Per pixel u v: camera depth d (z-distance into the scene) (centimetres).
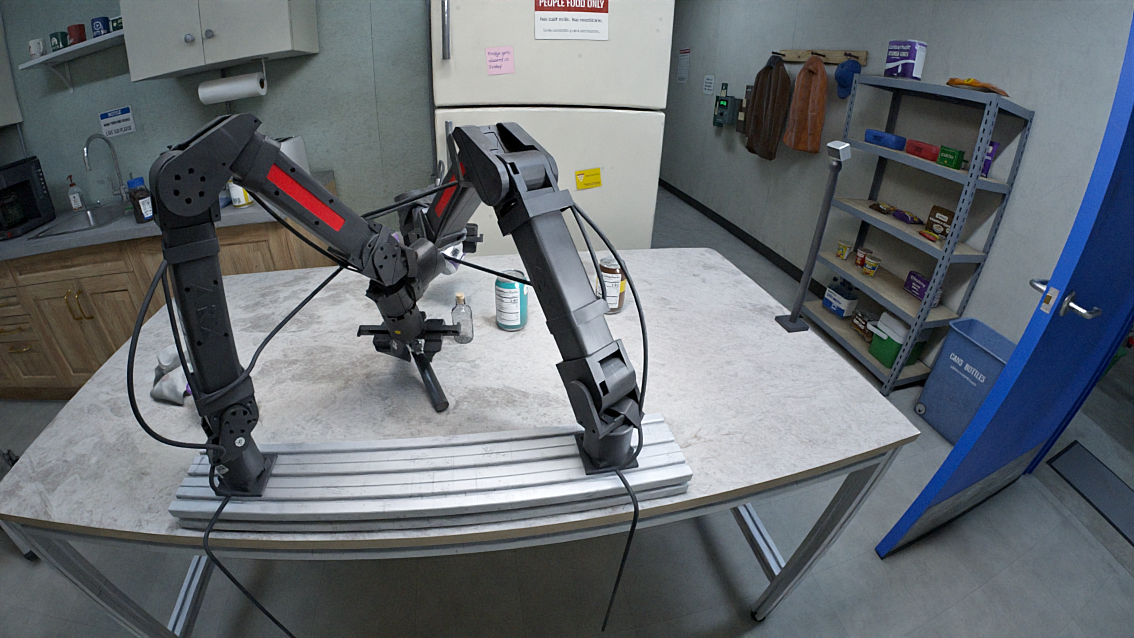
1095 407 163.6
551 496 48.7
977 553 106.8
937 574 103.8
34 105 122.8
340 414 64.0
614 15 107.2
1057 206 116.8
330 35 150.9
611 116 122.1
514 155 47.5
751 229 359.6
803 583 109.7
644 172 132.6
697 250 130.4
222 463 40.1
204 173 31.4
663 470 52.3
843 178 246.5
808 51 253.7
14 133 124.5
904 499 132.7
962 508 115.8
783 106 278.8
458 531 47.9
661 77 118.2
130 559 96.9
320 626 95.0
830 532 76.0
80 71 124.7
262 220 127.1
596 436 48.2
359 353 78.6
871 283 199.9
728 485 54.5
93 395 59.8
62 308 125.1
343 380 71.3
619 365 49.4
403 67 164.2
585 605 108.1
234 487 43.6
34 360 131.6
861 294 241.2
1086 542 96.4
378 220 195.8
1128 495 107.2
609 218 138.6
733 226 387.8
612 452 50.8
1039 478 129.1
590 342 48.0
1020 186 132.8
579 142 124.6
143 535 40.2
